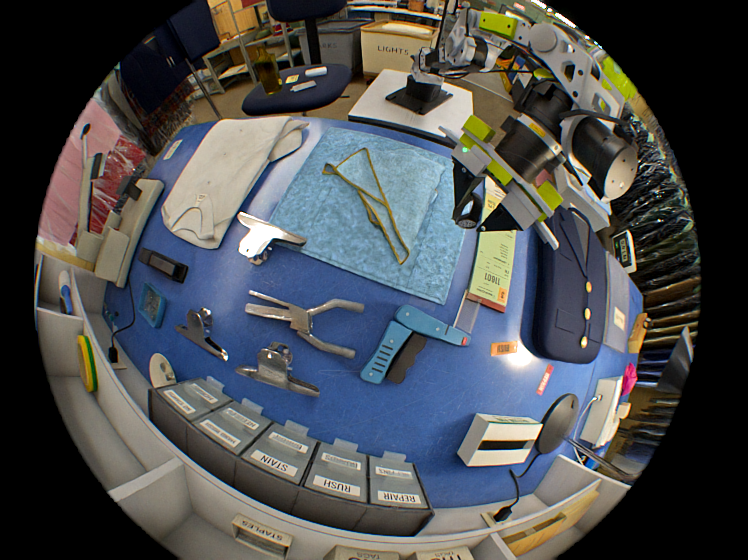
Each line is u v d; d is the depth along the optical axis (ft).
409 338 1.040
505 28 0.202
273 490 0.515
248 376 1.014
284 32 2.817
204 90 1.850
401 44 3.210
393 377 0.988
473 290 1.098
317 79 1.967
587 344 0.929
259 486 0.515
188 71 1.436
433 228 1.178
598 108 0.186
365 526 0.482
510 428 0.828
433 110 1.513
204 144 1.218
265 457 0.630
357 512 0.504
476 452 0.808
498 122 5.069
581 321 0.960
